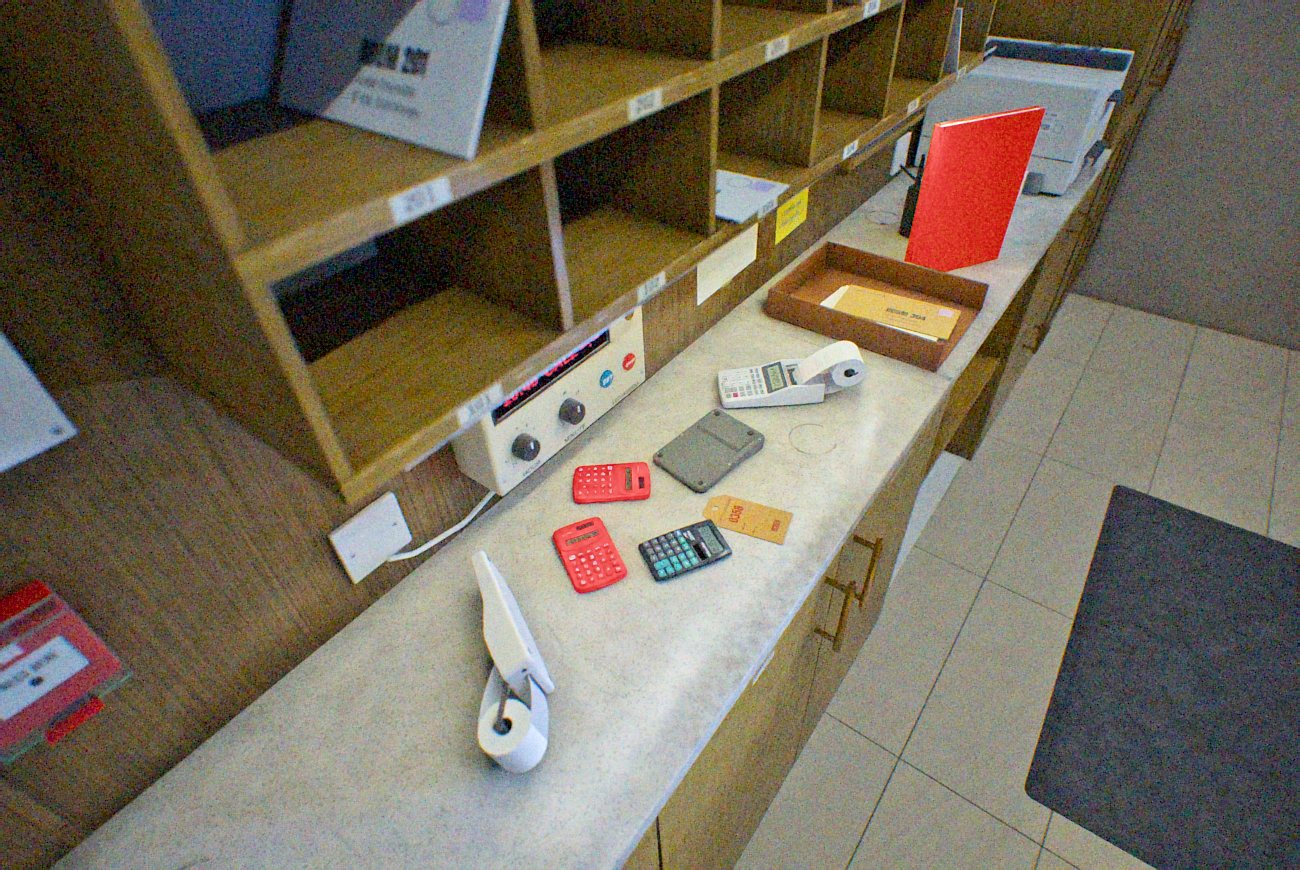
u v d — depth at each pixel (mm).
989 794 1522
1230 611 1846
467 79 423
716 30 581
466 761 721
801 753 1602
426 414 494
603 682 784
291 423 433
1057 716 1647
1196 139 2557
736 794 1059
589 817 677
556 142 481
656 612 853
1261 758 1558
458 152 430
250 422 493
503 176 454
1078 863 1417
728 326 1338
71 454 541
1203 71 2445
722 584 882
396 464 473
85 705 561
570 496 1007
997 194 1392
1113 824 1464
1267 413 2453
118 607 615
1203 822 1463
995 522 2111
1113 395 2553
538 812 682
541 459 904
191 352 489
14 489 519
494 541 946
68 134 389
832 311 1262
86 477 555
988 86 1698
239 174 421
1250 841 1434
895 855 1437
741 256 1324
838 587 973
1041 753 1583
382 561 845
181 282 411
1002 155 1335
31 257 477
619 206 750
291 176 416
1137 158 2694
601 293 617
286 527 726
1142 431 2401
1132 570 1955
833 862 1431
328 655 820
